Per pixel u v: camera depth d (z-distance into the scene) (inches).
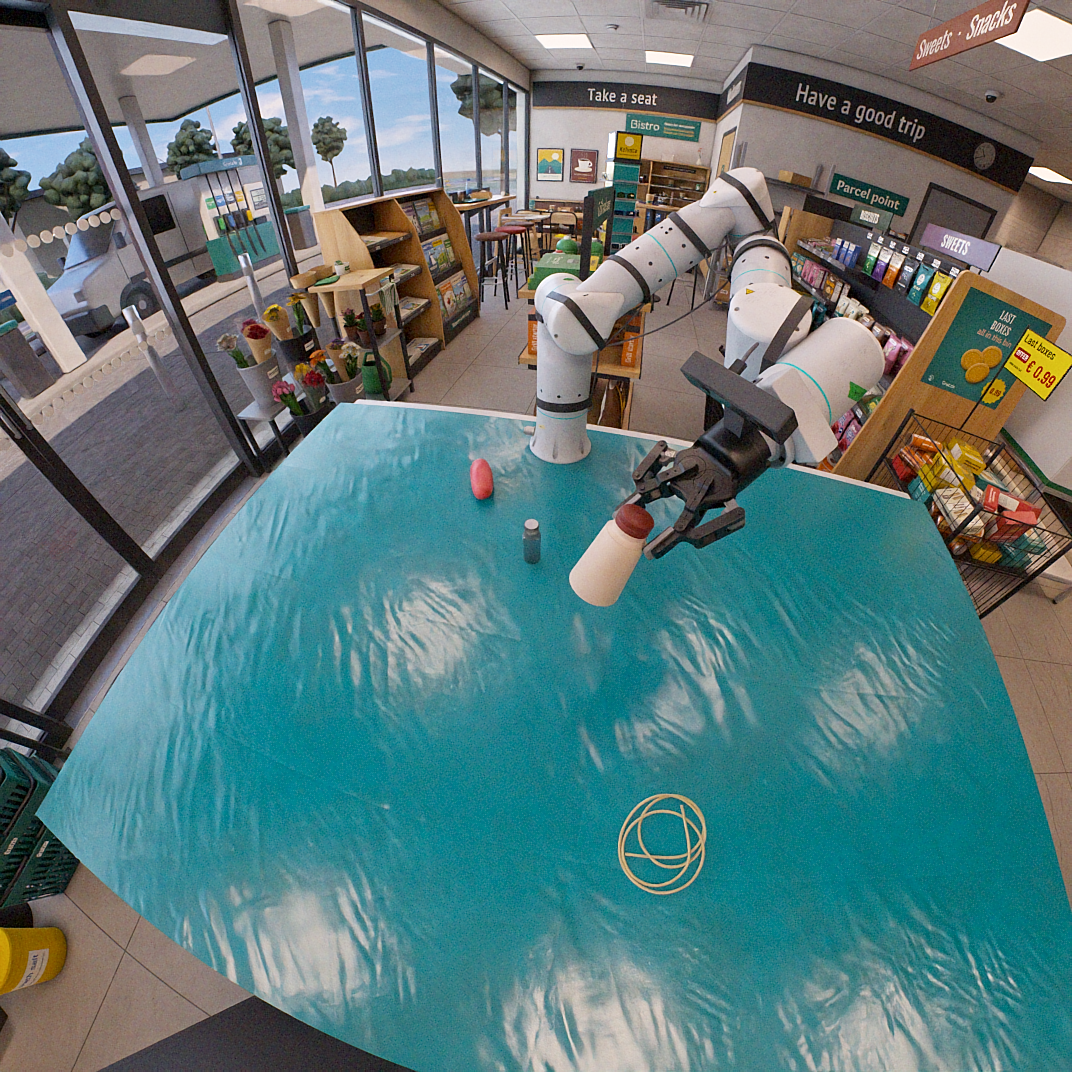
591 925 15.73
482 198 135.67
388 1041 11.24
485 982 13.66
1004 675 50.32
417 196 106.38
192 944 12.47
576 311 25.75
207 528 69.89
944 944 12.40
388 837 18.27
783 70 91.16
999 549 40.47
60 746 37.58
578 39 106.94
